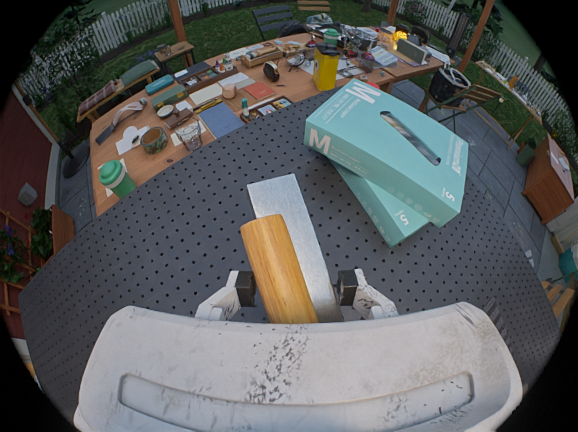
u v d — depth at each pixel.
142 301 0.333
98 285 0.338
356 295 0.122
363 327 0.085
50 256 0.957
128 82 1.482
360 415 0.052
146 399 0.053
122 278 0.349
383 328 0.083
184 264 0.370
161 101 0.792
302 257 0.136
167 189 0.440
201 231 0.399
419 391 0.055
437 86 1.339
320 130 0.361
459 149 0.353
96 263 0.358
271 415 0.055
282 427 0.051
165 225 0.403
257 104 0.811
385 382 0.060
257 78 0.914
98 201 0.616
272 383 0.065
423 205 0.332
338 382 0.064
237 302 0.127
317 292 0.132
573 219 0.995
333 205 0.427
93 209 1.425
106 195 0.627
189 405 0.055
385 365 0.067
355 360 0.071
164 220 0.407
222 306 0.115
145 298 0.336
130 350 0.070
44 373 0.206
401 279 0.361
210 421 0.051
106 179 0.506
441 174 0.320
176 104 0.838
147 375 0.061
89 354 0.267
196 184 0.445
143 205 0.422
